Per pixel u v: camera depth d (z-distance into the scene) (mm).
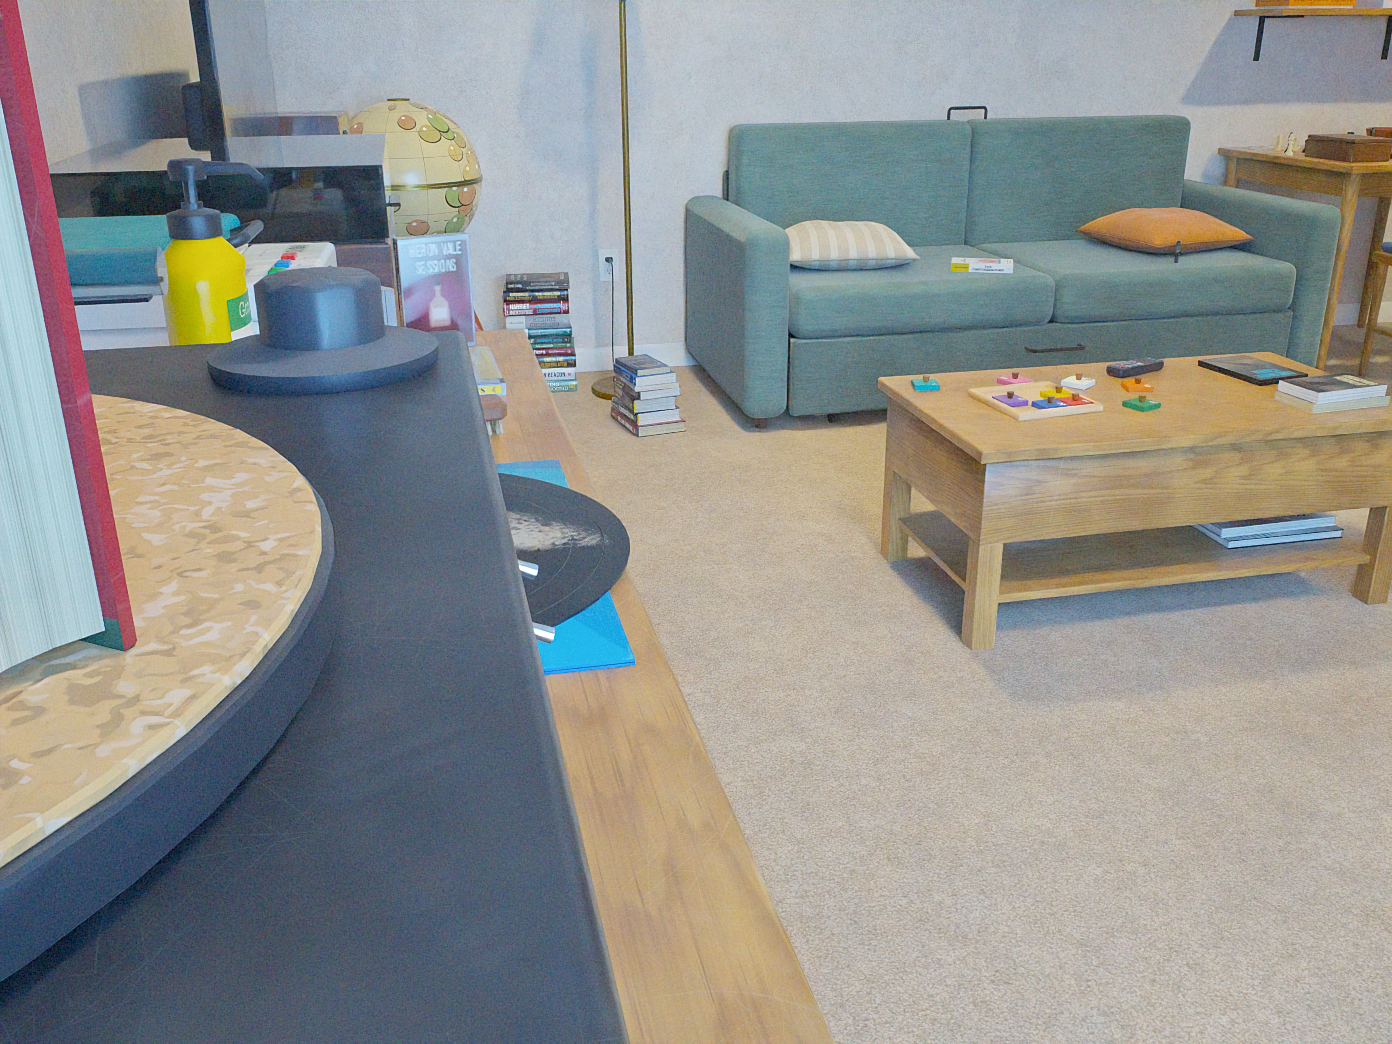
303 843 169
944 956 1652
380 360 391
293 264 1067
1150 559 2618
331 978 145
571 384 4266
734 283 3777
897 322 3768
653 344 4562
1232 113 4750
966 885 1789
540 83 4163
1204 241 4146
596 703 572
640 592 2736
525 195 4280
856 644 2497
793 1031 383
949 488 2501
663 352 4573
